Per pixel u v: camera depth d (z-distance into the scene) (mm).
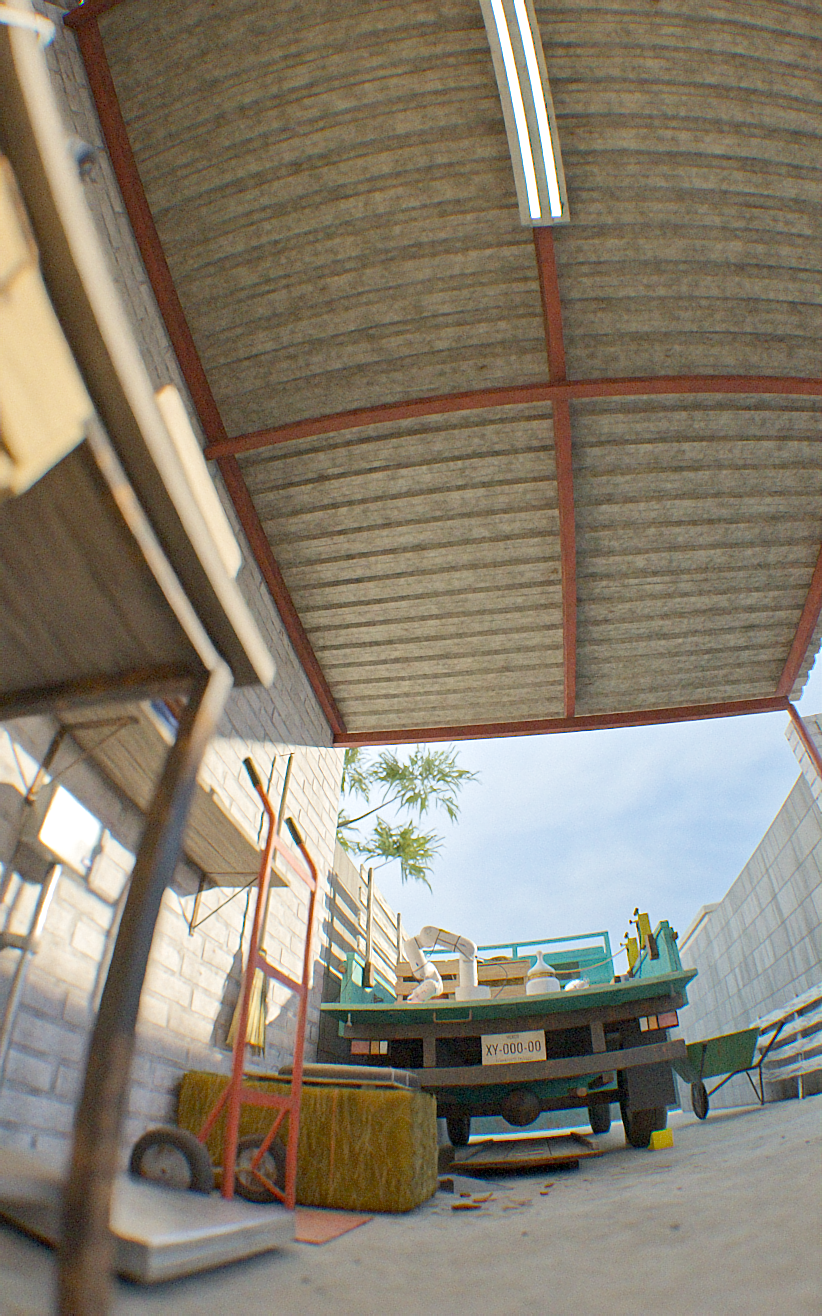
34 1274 247
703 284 1647
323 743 3327
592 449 2217
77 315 420
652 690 3240
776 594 2636
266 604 2709
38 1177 260
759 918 3512
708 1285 314
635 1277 400
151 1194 568
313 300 1844
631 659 3068
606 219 1536
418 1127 1187
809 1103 1924
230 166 1444
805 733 2802
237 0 938
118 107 1192
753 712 3036
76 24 823
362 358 2013
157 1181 684
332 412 2210
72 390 427
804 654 2780
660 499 2356
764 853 3461
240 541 2466
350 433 2266
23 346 353
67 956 1049
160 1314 261
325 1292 413
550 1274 470
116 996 409
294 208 1597
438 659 3163
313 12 1007
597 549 2604
